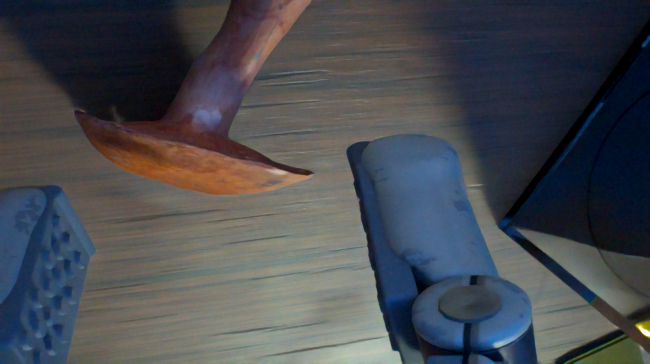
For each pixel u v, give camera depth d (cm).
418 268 11.8
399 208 12.7
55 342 12.9
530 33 20.6
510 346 10.8
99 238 20.0
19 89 17.5
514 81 21.2
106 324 21.3
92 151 18.7
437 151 13.6
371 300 23.6
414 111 20.8
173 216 20.3
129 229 20.1
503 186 22.9
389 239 12.3
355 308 23.6
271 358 23.7
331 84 19.7
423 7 19.4
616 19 21.2
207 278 21.5
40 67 17.4
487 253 12.1
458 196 12.9
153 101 18.6
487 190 22.8
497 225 23.6
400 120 20.8
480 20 20.0
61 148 18.5
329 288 22.9
